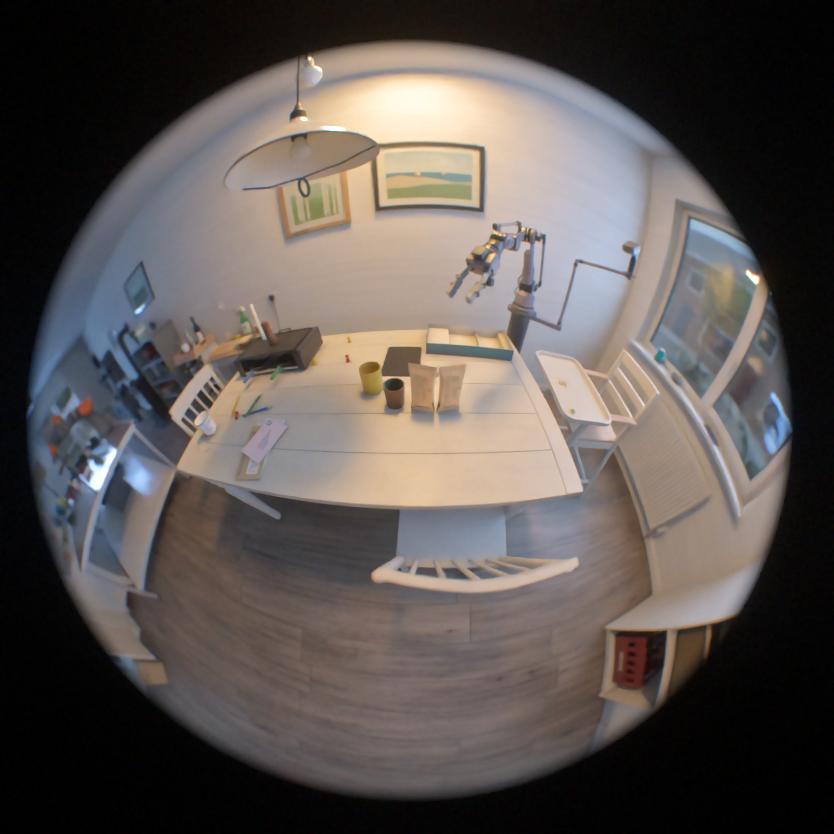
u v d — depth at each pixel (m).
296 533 1.088
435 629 0.736
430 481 0.522
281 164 0.219
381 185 0.691
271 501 1.219
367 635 0.714
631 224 0.488
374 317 1.393
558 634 0.583
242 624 0.626
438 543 0.676
